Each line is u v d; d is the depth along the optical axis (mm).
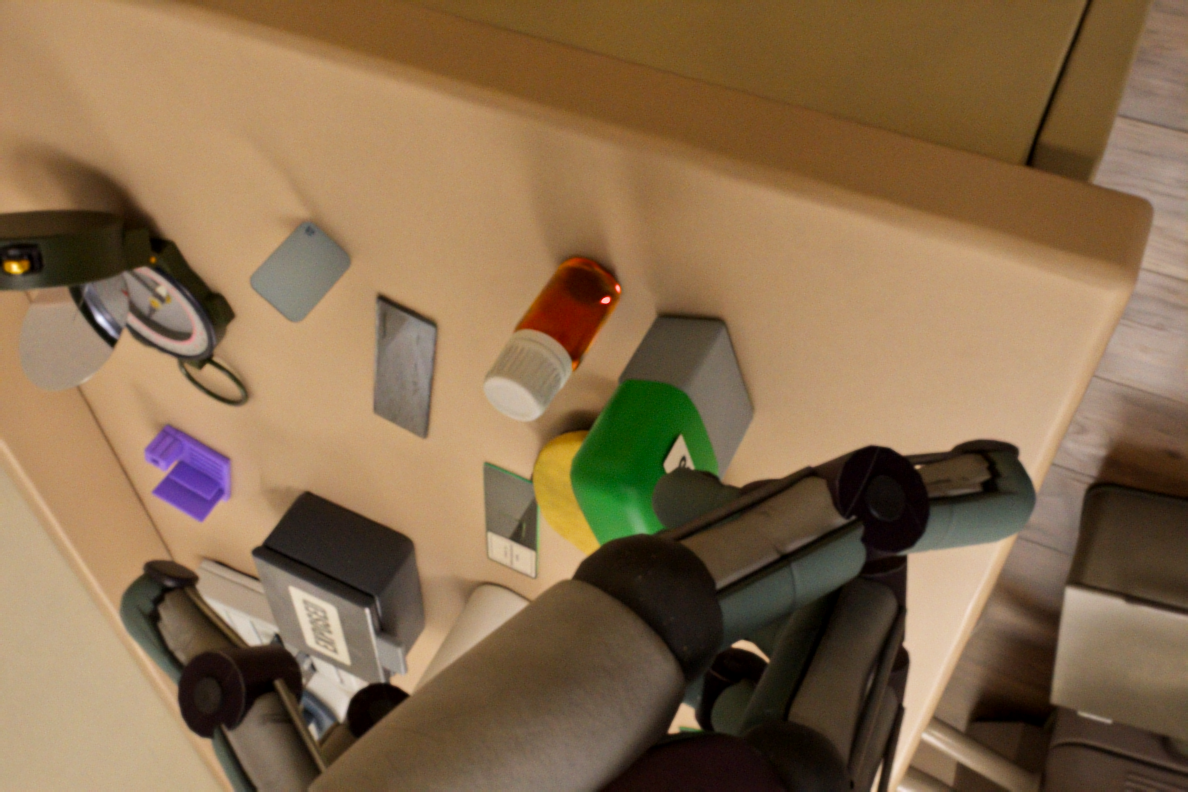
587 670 142
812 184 304
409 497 524
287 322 462
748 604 160
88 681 709
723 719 233
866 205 300
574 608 150
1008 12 362
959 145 321
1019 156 318
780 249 321
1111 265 283
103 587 666
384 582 539
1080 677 1579
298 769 217
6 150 461
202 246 449
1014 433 332
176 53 373
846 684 168
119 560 671
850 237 307
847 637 178
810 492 173
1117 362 1401
